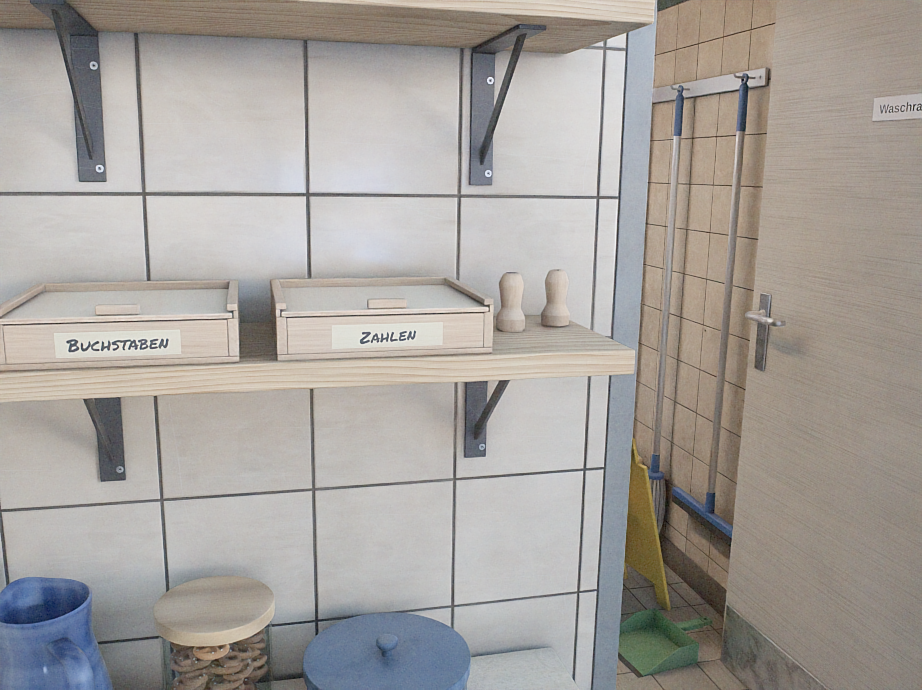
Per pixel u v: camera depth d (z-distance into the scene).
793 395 2.091
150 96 0.766
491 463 0.923
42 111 0.746
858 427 1.877
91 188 0.769
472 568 0.944
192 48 0.767
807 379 2.038
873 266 1.814
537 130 0.861
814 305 2.003
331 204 0.825
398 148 0.830
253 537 0.874
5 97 0.737
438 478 0.912
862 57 1.814
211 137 0.786
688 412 2.895
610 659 1.014
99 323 0.623
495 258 0.877
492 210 0.866
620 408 0.948
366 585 0.917
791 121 2.052
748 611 2.307
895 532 1.781
